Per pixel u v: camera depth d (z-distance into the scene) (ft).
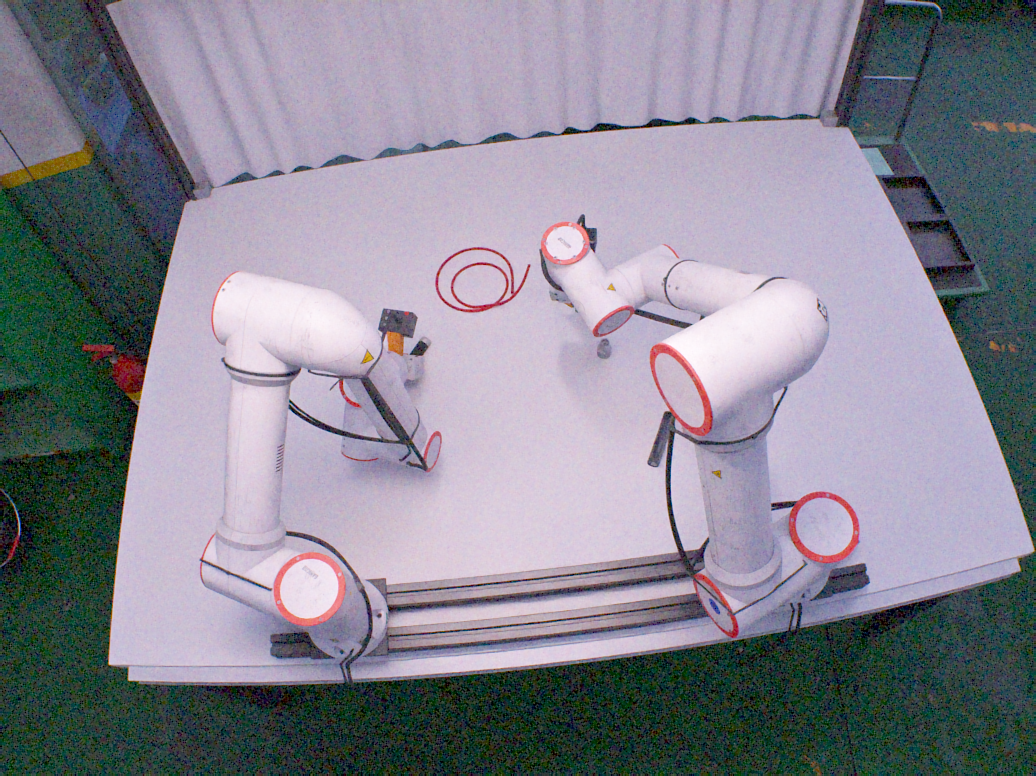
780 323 2.522
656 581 4.139
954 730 5.876
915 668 6.261
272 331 3.115
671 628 4.001
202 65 5.153
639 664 6.597
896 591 3.976
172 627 4.166
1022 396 7.666
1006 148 9.922
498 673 6.652
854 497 4.302
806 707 6.217
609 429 4.680
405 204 5.847
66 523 7.716
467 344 5.093
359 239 5.687
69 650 6.901
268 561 3.505
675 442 4.598
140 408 5.026
